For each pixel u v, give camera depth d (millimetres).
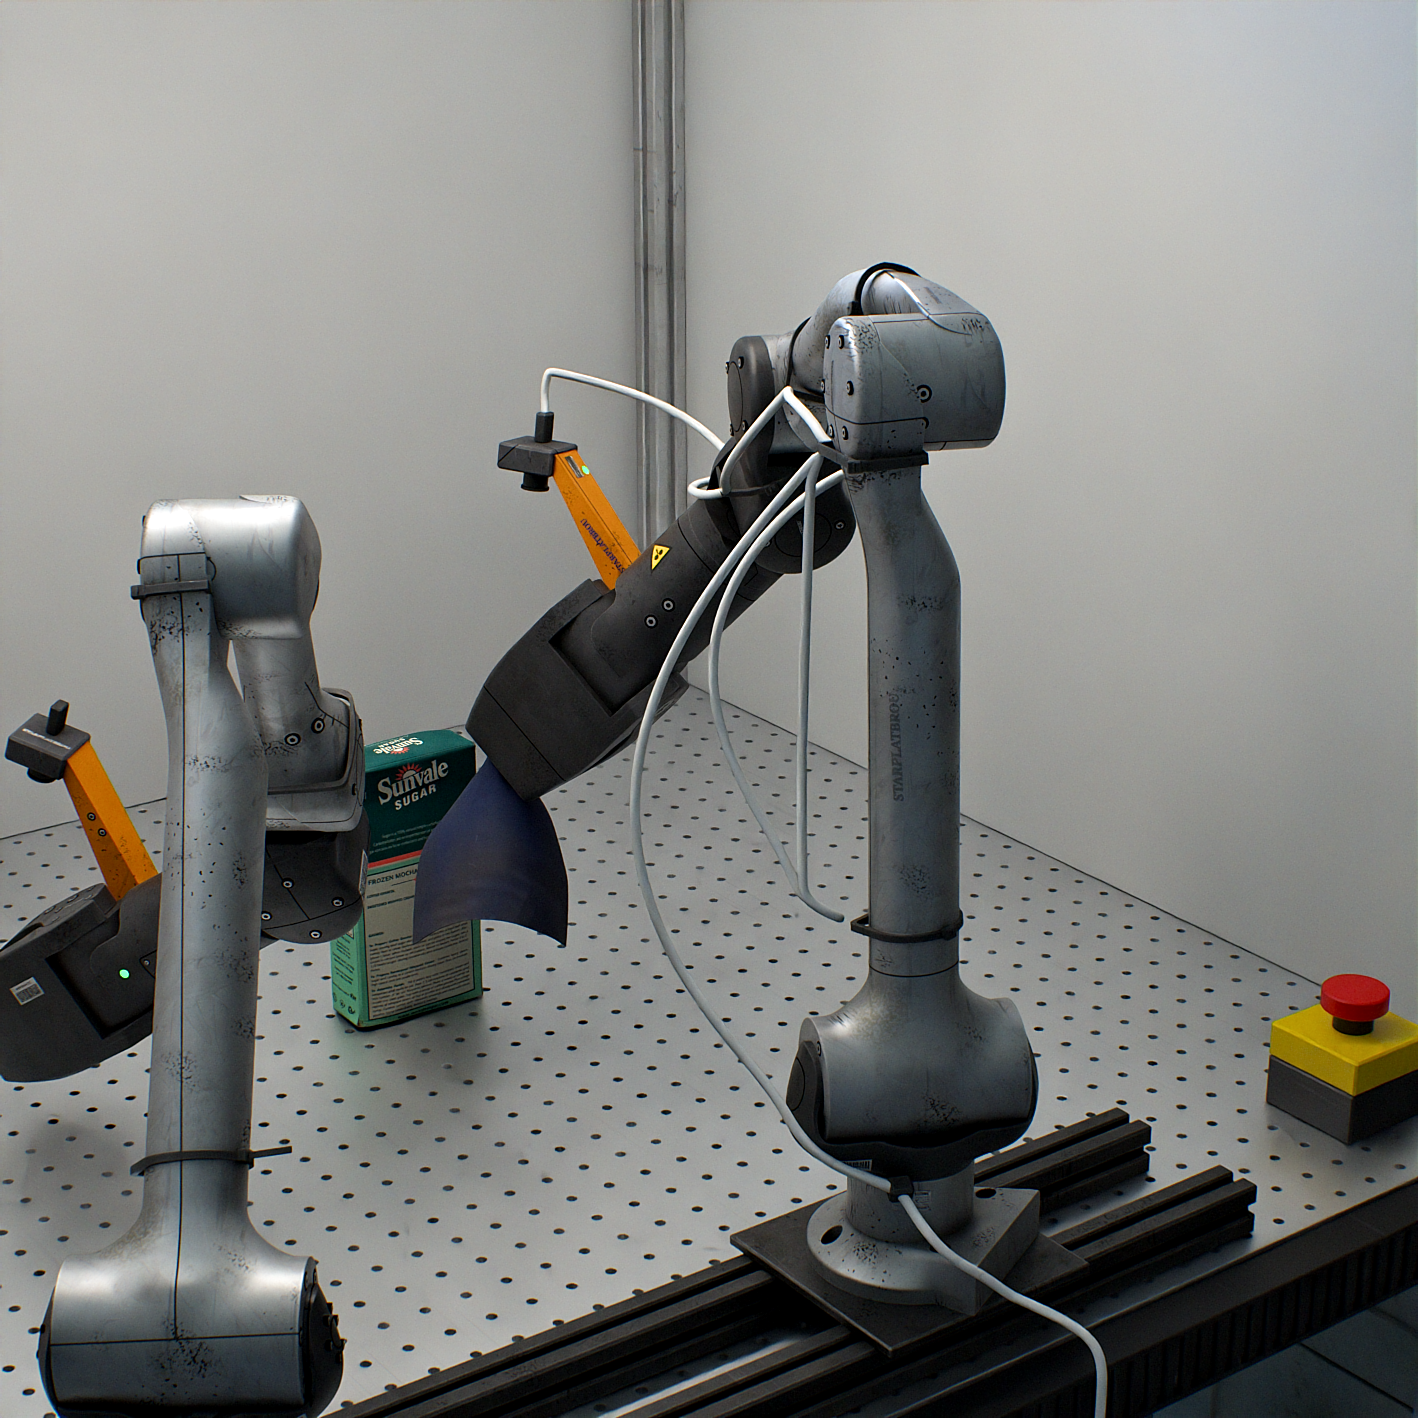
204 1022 1227
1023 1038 1409
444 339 2165
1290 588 1778
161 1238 1195
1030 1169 1551
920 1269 1412
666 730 2265
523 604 2279
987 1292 1416
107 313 1994
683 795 2138
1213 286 1777
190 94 1983
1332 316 1702
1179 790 1901
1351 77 1650
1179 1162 1617
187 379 2046
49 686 2050
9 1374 1419
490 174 2147
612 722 1635
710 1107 1682
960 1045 1398
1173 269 1803
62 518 2018
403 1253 1529
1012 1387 1413
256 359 2074
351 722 1495
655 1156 1627
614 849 2042
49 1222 1558
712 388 2248
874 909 1393
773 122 2111
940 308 1324
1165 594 1872
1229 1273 1511
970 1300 1401
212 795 1259
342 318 2107
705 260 2219
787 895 1967
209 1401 1186
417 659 2234
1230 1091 1696
